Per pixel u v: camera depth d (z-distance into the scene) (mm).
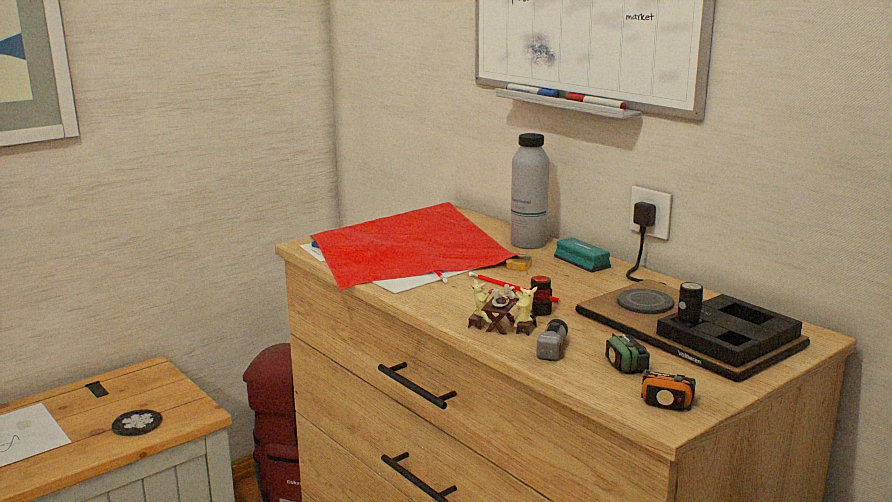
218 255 2162
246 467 2373
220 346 2233
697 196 1444
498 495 1298
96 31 1835
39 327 1917
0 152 1774
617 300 1348
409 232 1726
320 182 2304
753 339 1166
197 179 2072
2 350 1878
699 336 1175
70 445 1723
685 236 1481
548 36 1609
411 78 1983
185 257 2104
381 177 2170
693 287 1210
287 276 1688
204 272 2148
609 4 1483
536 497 1227
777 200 1331
